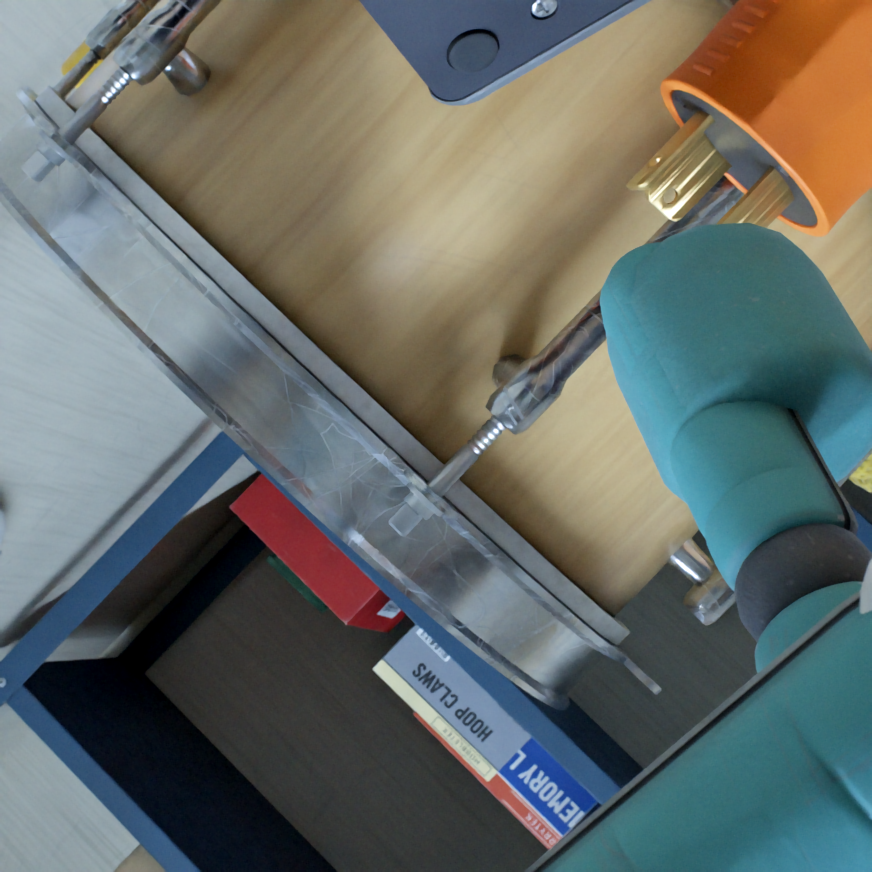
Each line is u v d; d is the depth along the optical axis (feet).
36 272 4.297
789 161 1.187
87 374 5.085
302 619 7.705
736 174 1.319
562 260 1.542
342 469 1.522
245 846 6.723
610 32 1.527
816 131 1.187
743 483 0.508
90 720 6.510
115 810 6.134
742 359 0.525
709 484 0.515
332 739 7.625
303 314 1.534
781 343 0.524
